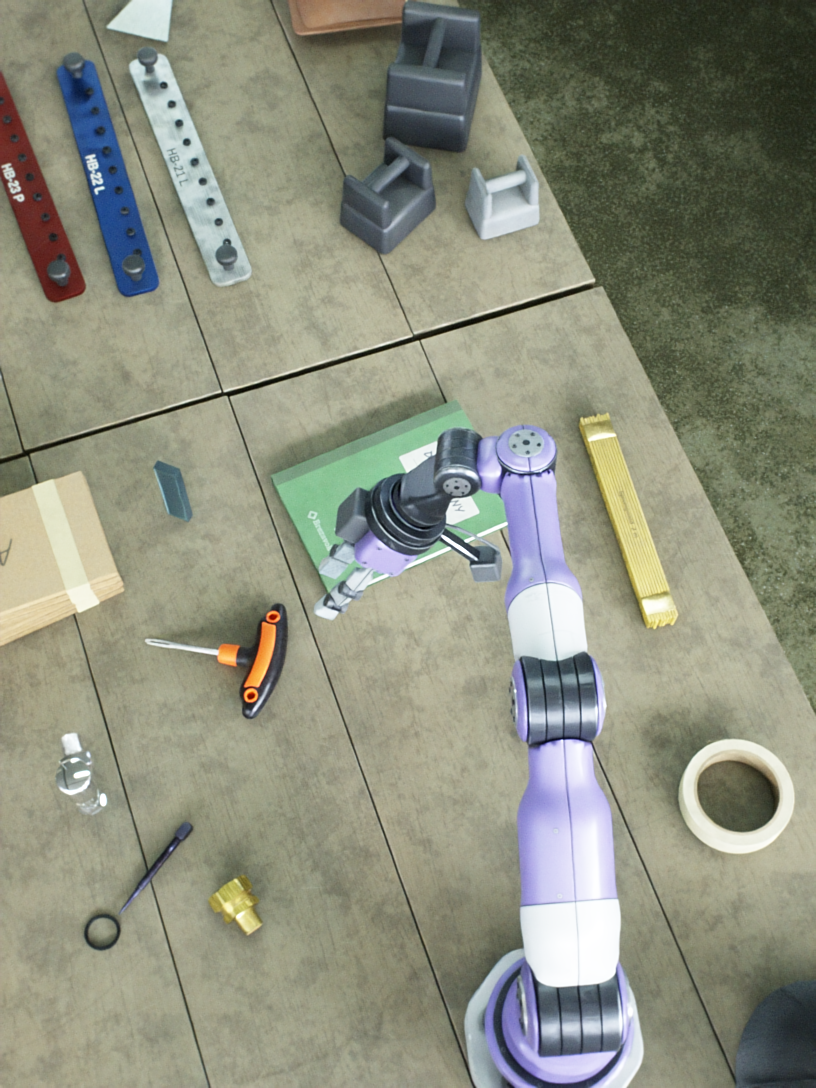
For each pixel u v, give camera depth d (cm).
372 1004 132.2
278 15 181.3
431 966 134.4
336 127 174.0
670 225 267.2
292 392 158.7
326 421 157.3
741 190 270.6
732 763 141.9
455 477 116.7
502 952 134.2
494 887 136.7
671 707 144.2
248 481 154.2
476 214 165.6
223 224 167.2
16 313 162.7
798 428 249.7
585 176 271.7
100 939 134.4
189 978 133.0
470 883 136.8
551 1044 108.8
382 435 155.2
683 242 265.6
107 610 147.9
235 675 145.1
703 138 275.6
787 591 237.1
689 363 254.9
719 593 149.3
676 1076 129.8
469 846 138.2
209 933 134.7
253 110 175.0
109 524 151.9
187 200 168.6
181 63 177.9
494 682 145.1
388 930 134.9
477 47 170.6
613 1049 110.0
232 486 153.9
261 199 169.5
